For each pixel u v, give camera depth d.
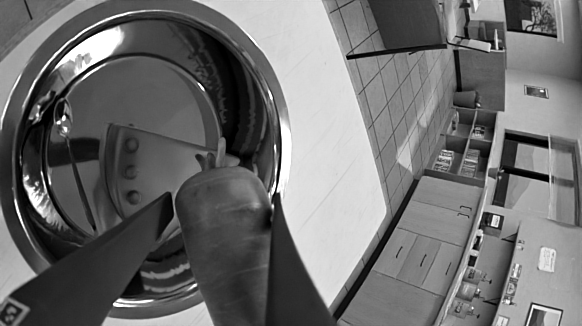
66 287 0.064
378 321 2.035
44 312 0.051
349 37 1.742
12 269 0.167
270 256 0.094
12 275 0.167
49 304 0.054
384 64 2.155
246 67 0.255
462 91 4.326
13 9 0.444
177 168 0.249
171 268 0.266
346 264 0.645
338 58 0.479
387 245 2.559
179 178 0.252
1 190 0.112
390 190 2.655
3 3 0.389
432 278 2.116
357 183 0.604
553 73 4.028
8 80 0.148
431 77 3.143
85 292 0.073
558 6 2.913
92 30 0.144
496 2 4.048
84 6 0.186
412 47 0.861
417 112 2.892
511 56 4.619
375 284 2.306
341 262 0.624
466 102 4.011
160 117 0.275
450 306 2.083
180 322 0.334
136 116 0.255
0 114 0.148
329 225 0.553
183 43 0.233
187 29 0.209
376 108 2.158
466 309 2.005
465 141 3.542
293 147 0.436
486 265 2.437
